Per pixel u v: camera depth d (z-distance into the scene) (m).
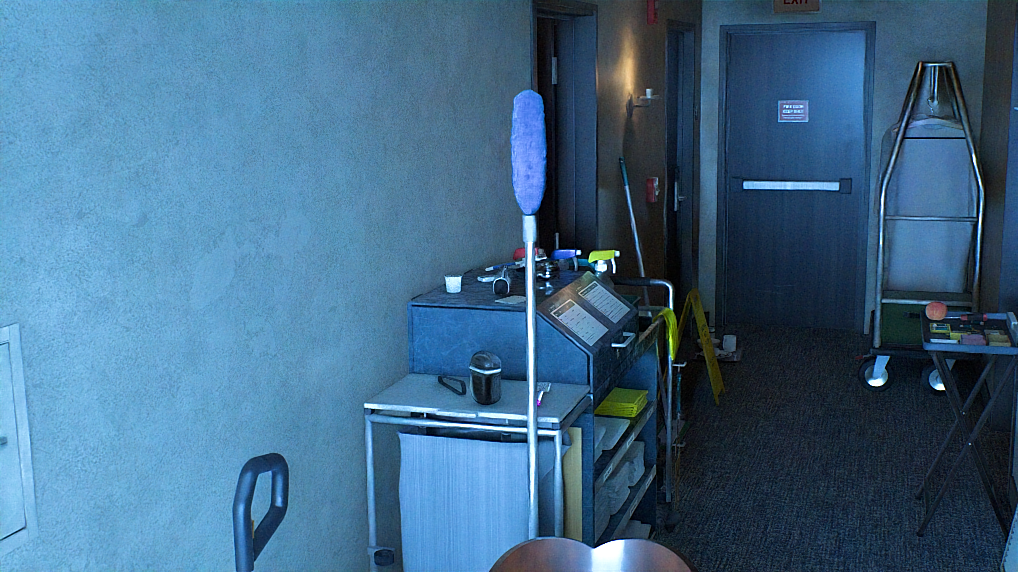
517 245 4.226
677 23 7.058
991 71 6.954
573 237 5.324
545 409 2.771
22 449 1.820
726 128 8.148
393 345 3.193
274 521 2.078
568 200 5.301
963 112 6.148
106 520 2.031
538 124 2.541
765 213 8.208
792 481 5.227
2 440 1.772
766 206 8.197
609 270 5.646
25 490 1.830
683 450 5.674
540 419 2.717
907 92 7.701
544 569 2.343
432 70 3.380
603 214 5.480
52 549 1.901
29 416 1.837
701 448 5.700
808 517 4.808
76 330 1.935
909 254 7.023
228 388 2.394
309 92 2.674
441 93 3.455
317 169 2.727
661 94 6.727
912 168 6.939
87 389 1.969
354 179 2.918
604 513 3.374
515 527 2.814
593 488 3.034
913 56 7.651
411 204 3.273
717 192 8.182
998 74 6.477
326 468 2.835
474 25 3.701
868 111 7.784
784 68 7.997
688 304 6.513
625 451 3.399
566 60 5.205
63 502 1.922
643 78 6.227
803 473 5.327
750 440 5.809
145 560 2.145
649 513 3.915
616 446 3.382
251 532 1.998
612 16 5.491
